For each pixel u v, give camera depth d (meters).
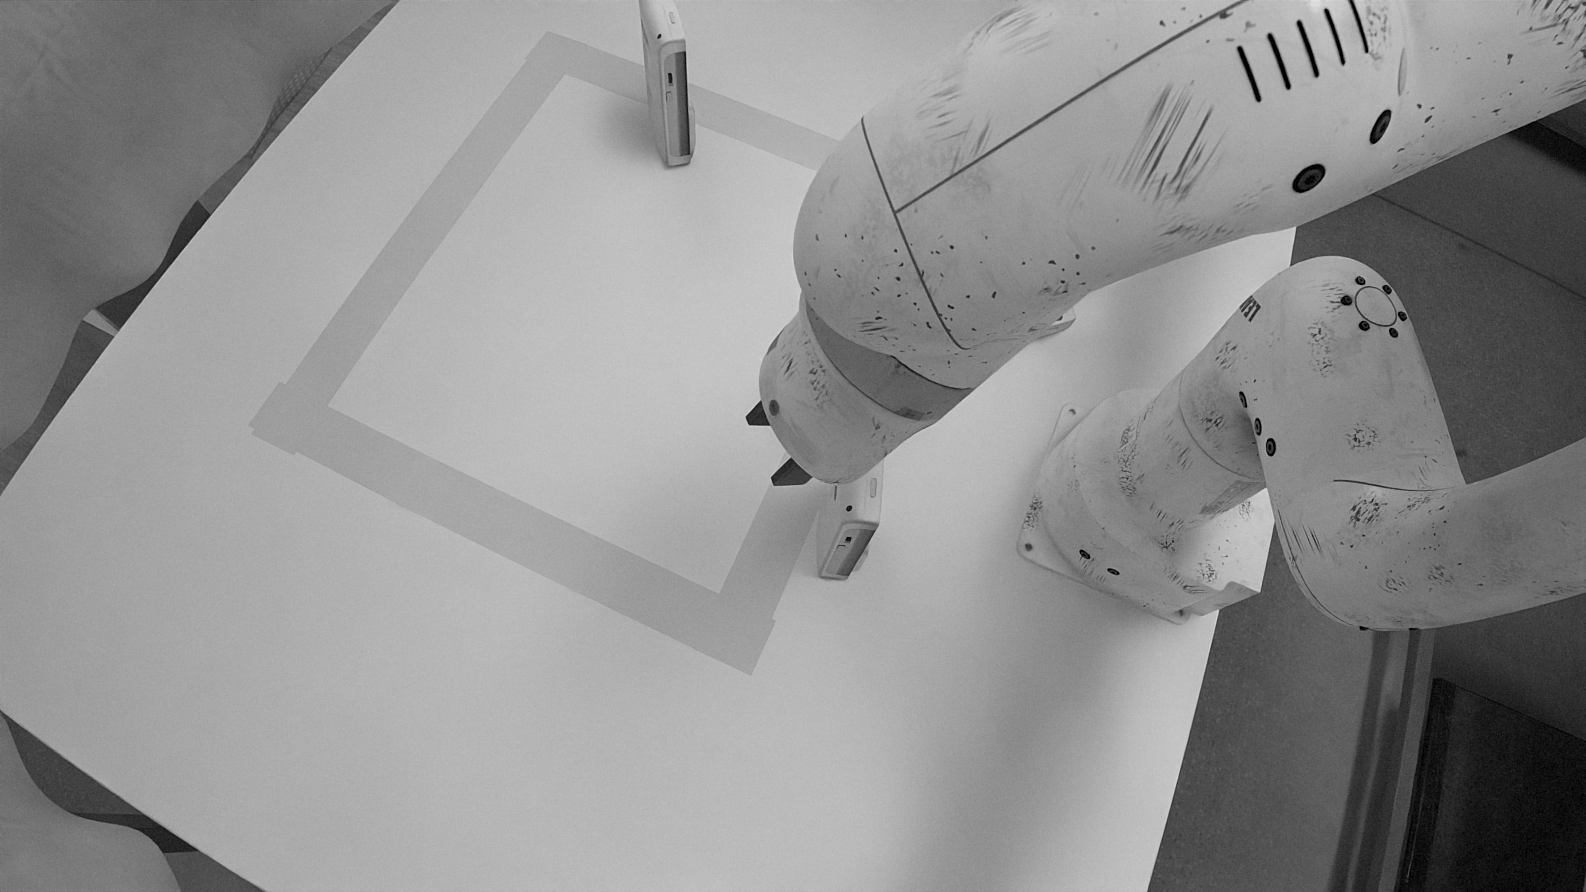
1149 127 0.186
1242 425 0.421
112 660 0.523
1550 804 1.262
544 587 0.566
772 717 0.544
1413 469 0.326
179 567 0.551
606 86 0.736
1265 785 1.426
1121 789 0.541
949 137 0.216
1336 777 1.437
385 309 0.637
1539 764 1.288
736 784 0.527
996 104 0.207
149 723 0.511
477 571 0.567
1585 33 0.167
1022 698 0.559
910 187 0.226
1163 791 0.541
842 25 0.785
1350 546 0.324
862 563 0.545
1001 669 0.566
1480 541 0.267
